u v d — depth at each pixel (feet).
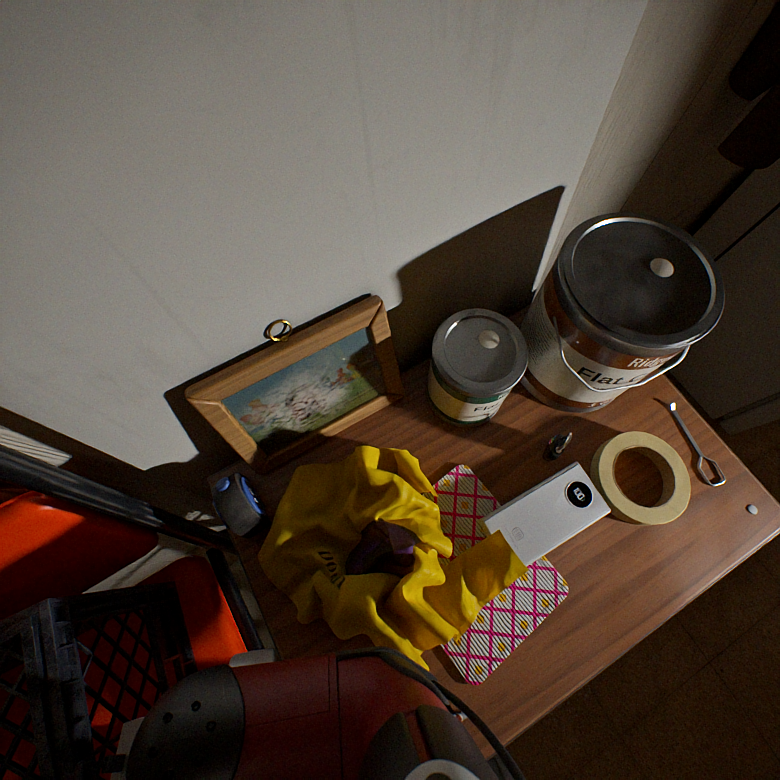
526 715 1.414
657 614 1.527
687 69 1.632
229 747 0.819
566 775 3.147
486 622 1.510
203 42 0.681
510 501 1.611
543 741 3.225
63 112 0.661
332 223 1.113
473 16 0.872
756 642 3.469
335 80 0.832
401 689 0.839
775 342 3.207
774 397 3.458
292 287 1.223
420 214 1.257
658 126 1.876
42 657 1.404
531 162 1.327
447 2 0.824
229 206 0.926
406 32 0.829
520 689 1.442
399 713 0.742
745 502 1.677
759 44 1.648
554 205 1.589
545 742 3.222
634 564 1.592
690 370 4.034
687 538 1.626
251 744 0.837
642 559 1.598
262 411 1.495
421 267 1.468
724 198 3.346
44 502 1.528
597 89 1.223
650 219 1.414
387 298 1.509
